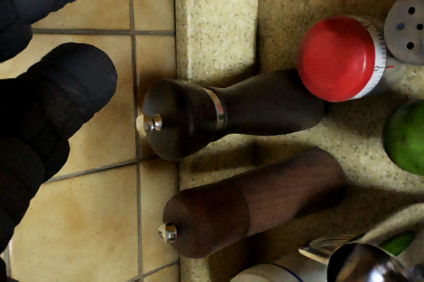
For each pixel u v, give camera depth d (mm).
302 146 429
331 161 394
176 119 297
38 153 79
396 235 294
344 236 359
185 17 388
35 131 77
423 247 289
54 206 354
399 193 367
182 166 421
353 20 317
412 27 247
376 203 383
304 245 342
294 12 415
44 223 351
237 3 423
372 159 379
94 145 368
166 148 310
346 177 399
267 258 484
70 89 82
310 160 384
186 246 304
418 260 279
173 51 408
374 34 316
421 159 295
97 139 369
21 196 73
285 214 350
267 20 438
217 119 317
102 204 382
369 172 383
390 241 287
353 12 374
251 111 346
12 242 337
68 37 341
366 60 310
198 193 307
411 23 247
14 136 75
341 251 319
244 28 434
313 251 334
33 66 85
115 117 377
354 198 397
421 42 245
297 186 358
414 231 301
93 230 380
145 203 413
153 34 393
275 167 364
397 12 252
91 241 381
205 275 447
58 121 81
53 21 332
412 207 337
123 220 399
